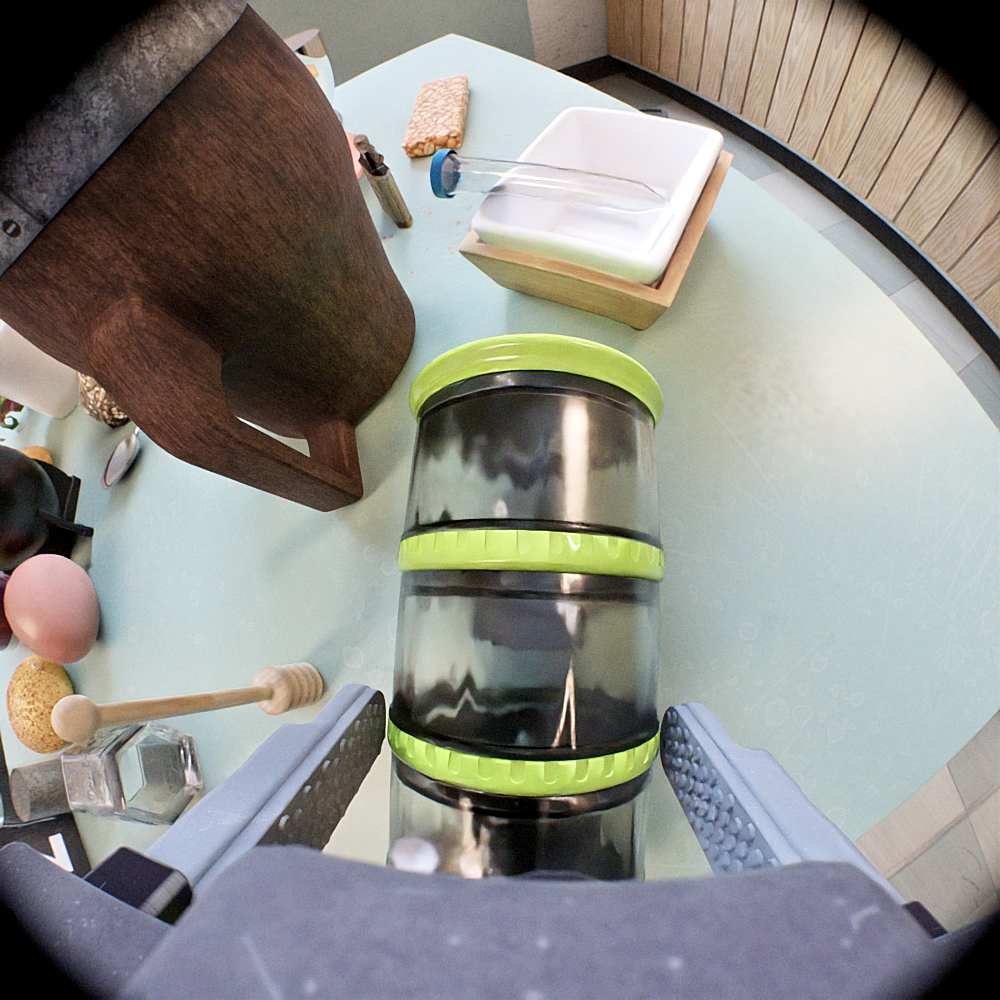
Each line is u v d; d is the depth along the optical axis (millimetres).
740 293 174
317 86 83
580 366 96
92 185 51
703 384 168
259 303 100
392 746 94
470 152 235
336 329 139
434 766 81
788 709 134
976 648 119
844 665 132
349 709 89
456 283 205
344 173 101
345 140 100
